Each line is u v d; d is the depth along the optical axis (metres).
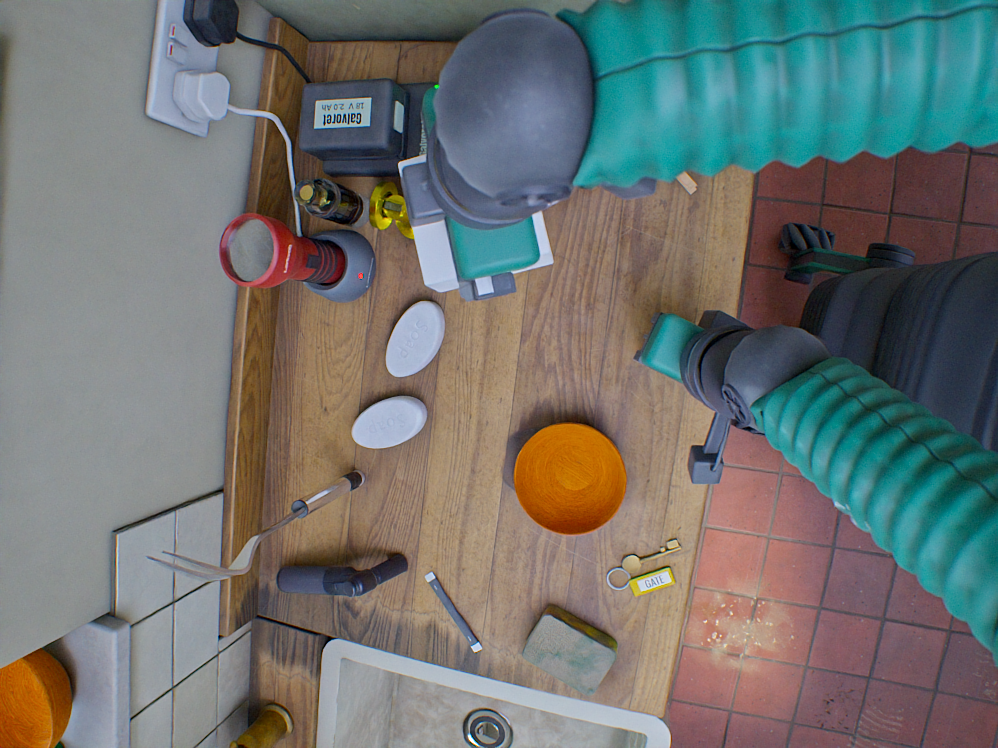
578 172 0.247
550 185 0.246
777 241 1.495
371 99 0.676
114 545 0.606
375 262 0.777
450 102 0.237
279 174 0.773
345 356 0.801
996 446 0.678
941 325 0.754
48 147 0.481
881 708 1.505
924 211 1.408
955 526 0.261
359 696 0.934
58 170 0.494
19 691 0.605
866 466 0.309
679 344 0.540
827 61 0.196
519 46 0.223
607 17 0.219
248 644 0.867
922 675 1.476
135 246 0.590
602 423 0.731
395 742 1.093
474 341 0.760
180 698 0.727
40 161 0.476
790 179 1.478
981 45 0.181
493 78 0.224
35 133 0.468
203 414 0.728
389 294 0.781
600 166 0.239
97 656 0.592
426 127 0.387
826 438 0.337
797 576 1.537
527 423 0.752
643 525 0.728
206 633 0.767
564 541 0.751
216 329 0.731
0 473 0.480
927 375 0.762
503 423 0.759
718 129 0.215
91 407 0.565
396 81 0.760
